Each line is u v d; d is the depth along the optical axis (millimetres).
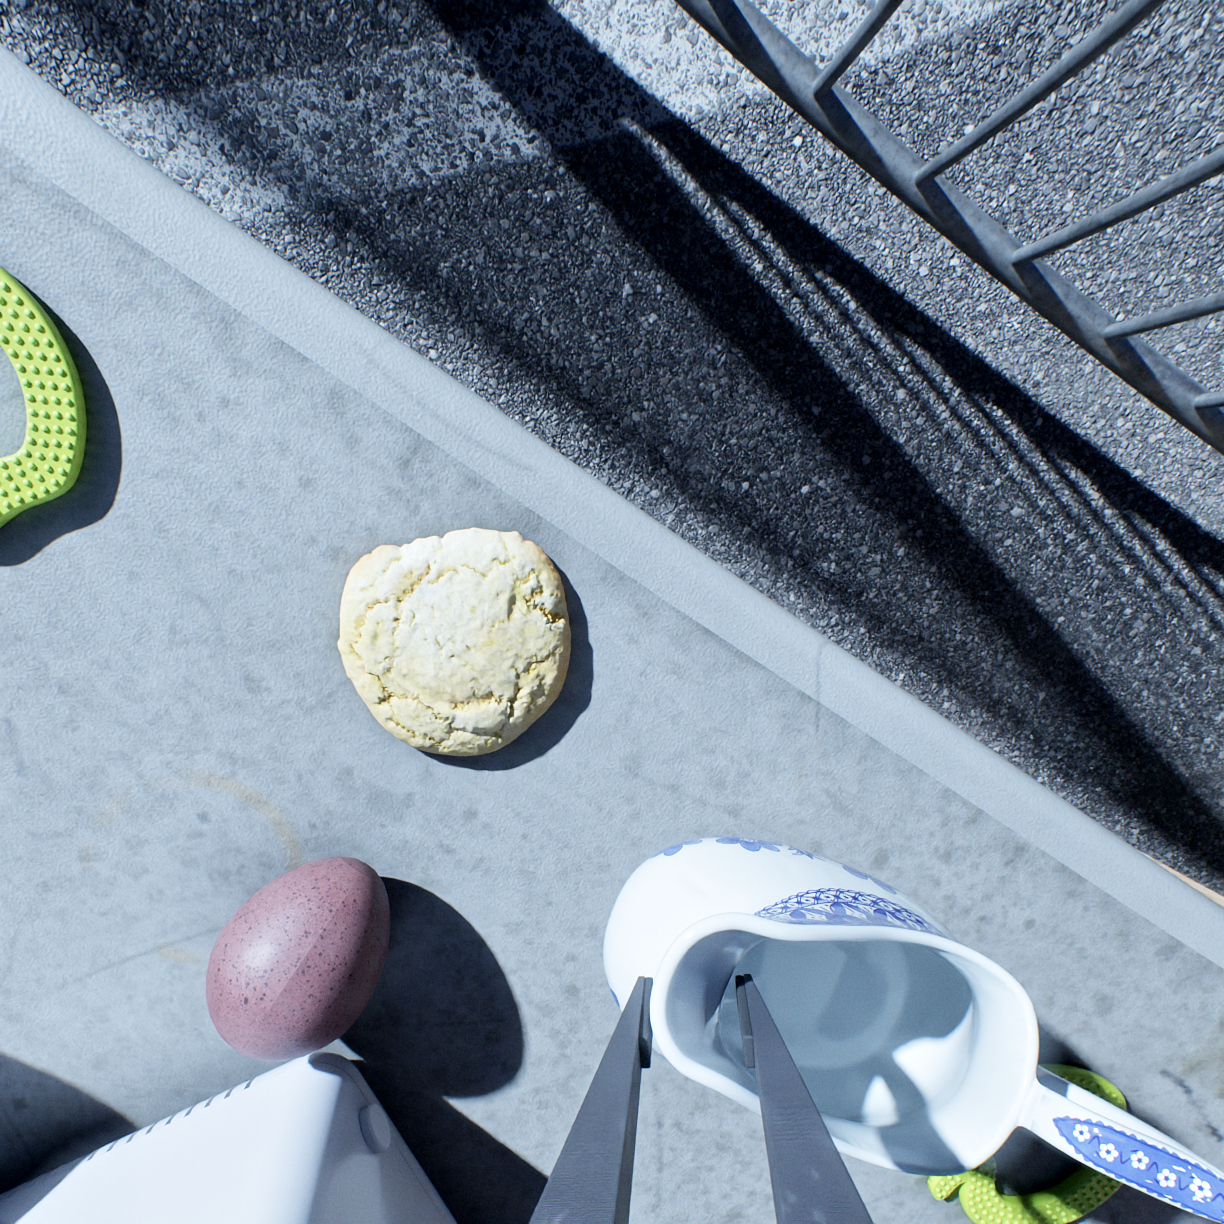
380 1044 384
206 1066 382
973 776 366
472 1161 405
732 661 345
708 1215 424
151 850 351
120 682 331
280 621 329
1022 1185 431
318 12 890
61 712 333
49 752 337
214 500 315
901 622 1109
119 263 292
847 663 351
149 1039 376
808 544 1072
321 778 347
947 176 968
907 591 1098
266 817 351
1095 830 381
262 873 357
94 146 284
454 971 377
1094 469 1070
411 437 313
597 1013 387
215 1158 323
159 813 347
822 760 360
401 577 314
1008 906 385
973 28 935
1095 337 890
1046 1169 429
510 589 316
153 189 288
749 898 234
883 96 943
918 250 986
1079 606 1118
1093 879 384
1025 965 395
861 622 1105
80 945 361
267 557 322
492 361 989
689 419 1021
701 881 246
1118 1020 406
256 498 316
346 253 949
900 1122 246
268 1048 315
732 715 351
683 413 1019
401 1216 347
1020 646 1128
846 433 1038
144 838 350
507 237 955
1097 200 987
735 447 1034
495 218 949
